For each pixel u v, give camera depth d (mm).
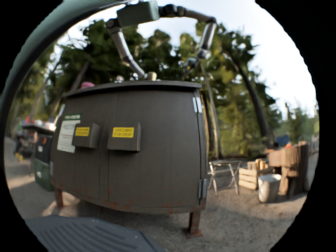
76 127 397
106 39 5641
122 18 293
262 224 169
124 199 373
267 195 355
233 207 500
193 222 356
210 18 319
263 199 379
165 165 420
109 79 5952
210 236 284
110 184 391
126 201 371
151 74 791
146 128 467
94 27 3945
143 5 225
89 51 4486
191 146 444
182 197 379
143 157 429
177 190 389
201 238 287
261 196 414
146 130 464
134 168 415
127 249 110
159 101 508
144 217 532
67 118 485
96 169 408
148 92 525
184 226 421
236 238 192
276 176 400
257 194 532
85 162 415
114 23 369
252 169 809
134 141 382
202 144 445
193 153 435
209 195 848
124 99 513
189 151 437
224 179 1346
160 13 332
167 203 372
